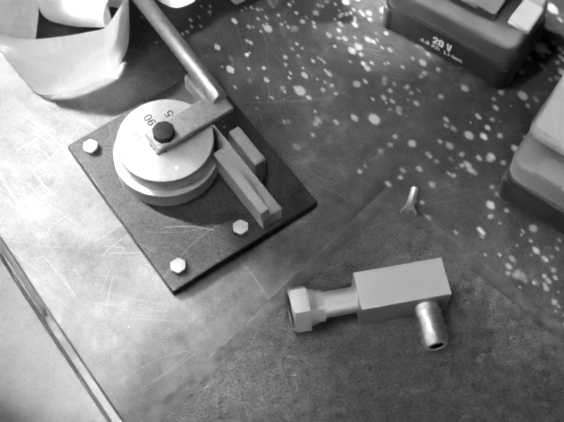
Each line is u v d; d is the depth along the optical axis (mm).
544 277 912
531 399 860
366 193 946
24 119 978
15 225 931
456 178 953
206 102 930
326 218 935
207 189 938
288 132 973
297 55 1009
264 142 959
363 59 1008
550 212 913
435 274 875
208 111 926
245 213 928
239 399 860
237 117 970
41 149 965
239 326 892
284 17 1029
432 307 867
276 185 940
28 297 1708
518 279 911
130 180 924
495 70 974
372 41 1016
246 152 918
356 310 874
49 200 942
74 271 913
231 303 901
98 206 940
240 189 908
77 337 887
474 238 928
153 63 1005
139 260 917
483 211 939
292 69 1003
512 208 940
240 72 1001
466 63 991
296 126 976
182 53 937
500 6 951
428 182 951
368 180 952
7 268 1743
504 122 979
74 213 937
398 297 865
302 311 858
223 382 867
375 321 886
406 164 959
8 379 1816
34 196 944
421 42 1007
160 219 925
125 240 925
